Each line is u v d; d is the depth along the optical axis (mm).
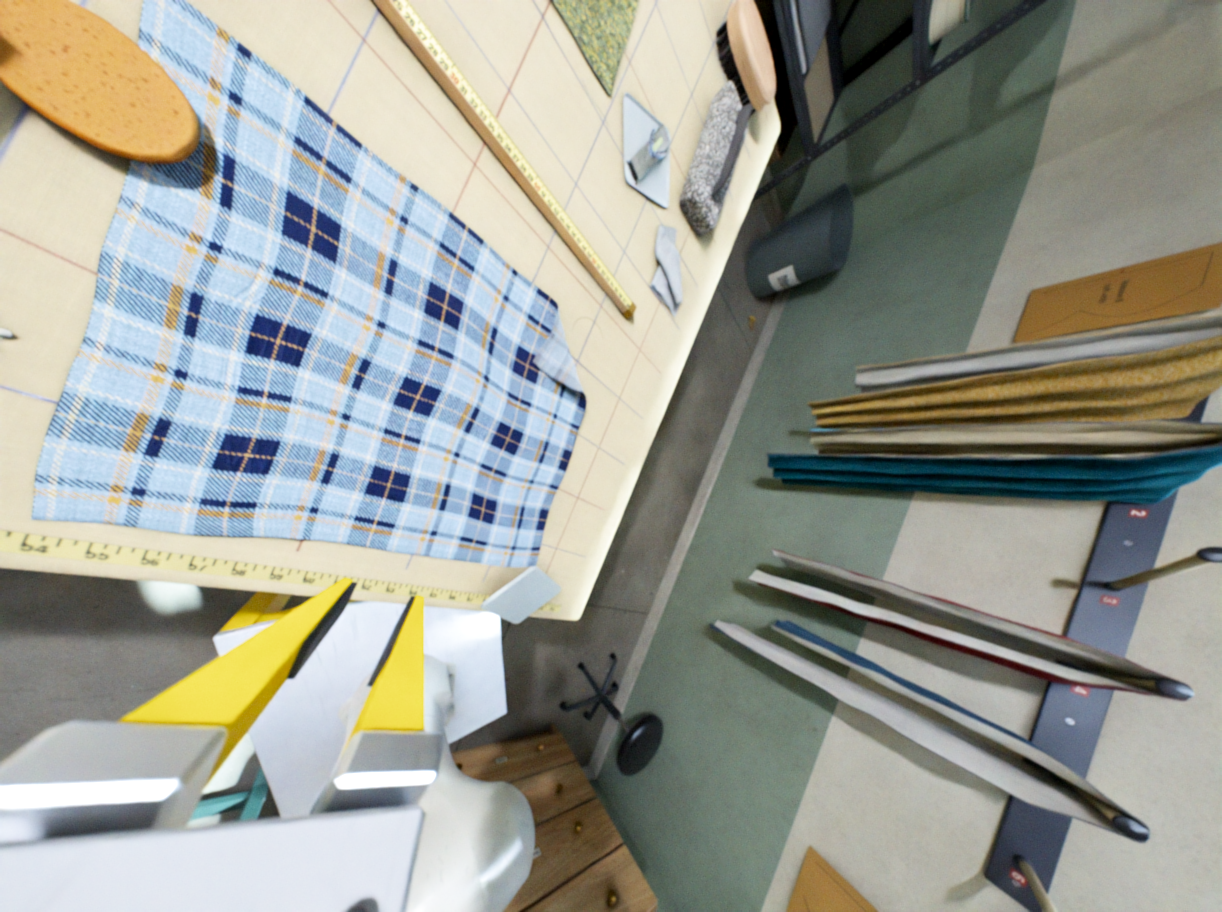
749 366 2241
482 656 622
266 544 279
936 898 963
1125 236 1130
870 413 1341
